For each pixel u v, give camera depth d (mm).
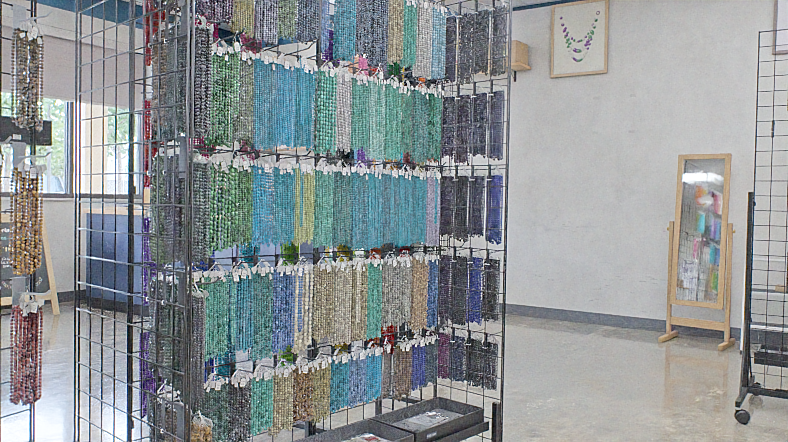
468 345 2534
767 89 5190
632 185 5750
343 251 2265
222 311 1902
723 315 5379
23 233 1510
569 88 6036
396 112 2372
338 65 2221
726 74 5344
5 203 6136
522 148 6286
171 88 1613
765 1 5189
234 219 1916
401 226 2420
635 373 4242
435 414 2373
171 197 1609
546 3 6141
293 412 2086
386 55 2320
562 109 6073
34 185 1520
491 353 2492
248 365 4269
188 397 1534
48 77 6473
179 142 1621
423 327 2571
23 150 1541
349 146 2229
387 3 2314
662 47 5603
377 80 2295
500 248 6420
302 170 2073
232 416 1925
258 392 1976
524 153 6276
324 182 2141
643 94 5690
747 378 3546
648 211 5681
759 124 5223
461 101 2581
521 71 6281
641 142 5705
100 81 6924
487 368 2505
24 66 1506
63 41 6594
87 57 6803
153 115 1665
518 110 6303
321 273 2140
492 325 5800
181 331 1592
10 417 3192
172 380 1586
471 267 2530
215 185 1850
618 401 3634
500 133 2454
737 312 5324
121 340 4930
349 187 2222
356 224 2254
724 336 5079
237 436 1945
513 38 6320
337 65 2218
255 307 1972
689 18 5486
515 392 3772
